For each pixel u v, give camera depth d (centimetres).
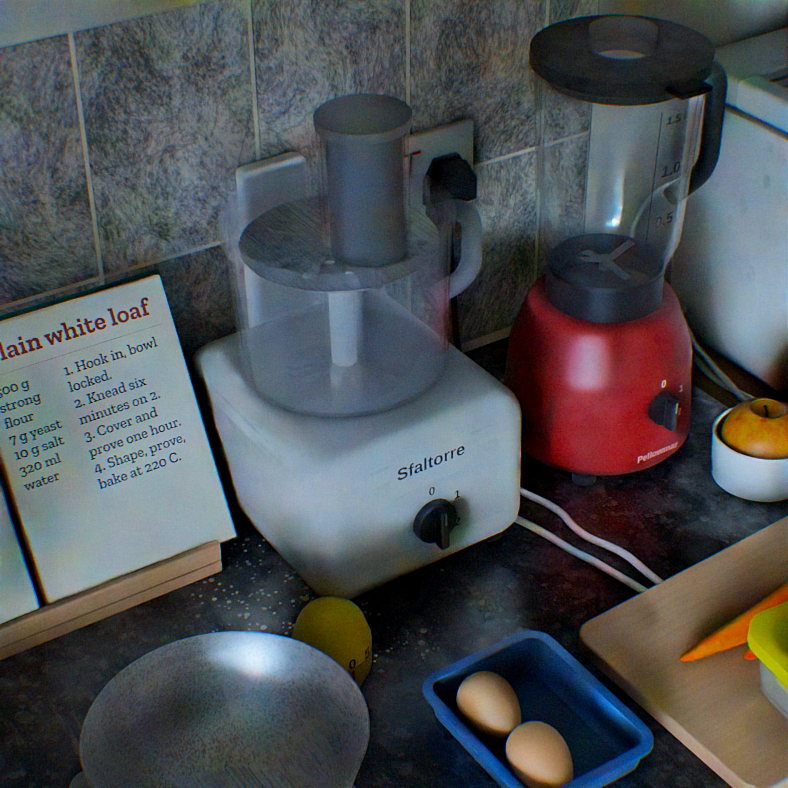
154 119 129.3
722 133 152.9
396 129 113.1
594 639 122.5
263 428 125.7
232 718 112.5
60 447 125.6
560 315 138.1
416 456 123.2
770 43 156.6
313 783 108.7
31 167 125.3
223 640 111.1
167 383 129.7
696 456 145.7
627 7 152.1
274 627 127.0
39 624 124.5
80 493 126.4
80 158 127.3
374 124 113.7
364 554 124.8
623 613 124.9
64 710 119.6
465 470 126.8
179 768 110.3
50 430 125.2
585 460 140.8
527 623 127.1
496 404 126.7
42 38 120.8
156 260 136.0
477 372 130.0
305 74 135.4
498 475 129.3
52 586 125.5
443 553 130.4
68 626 126.2
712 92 136.3
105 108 126.4
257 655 111.4
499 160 152.3
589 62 126.0
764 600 123.2
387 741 116.6
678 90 122.2
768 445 137.7
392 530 125.3
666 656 121.1
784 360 155.4
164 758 110.2
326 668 109.0
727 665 120.4
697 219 159.9
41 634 125.1
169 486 130.0
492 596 129.9
